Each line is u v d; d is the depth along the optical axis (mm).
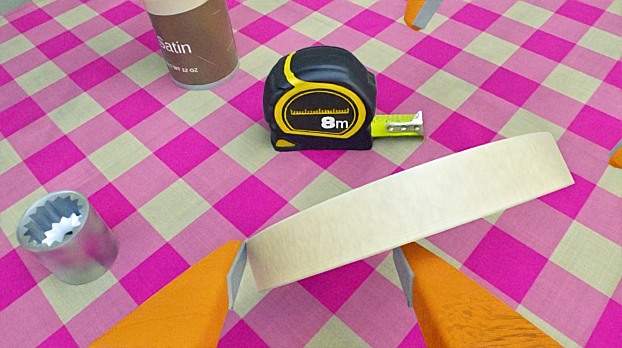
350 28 446
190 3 332
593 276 263
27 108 395
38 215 265
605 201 297
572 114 352
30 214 262
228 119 370
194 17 342
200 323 94
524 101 364
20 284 281
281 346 248
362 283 270
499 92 373
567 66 391
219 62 383
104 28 474
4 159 355
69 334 258
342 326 253
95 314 266
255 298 267
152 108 385
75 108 391
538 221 290
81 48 452
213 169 336
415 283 114
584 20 435
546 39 418
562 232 284
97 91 405
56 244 247
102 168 343
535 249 277
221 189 323
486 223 292
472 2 466
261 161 338
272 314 260
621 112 350
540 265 270
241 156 342
